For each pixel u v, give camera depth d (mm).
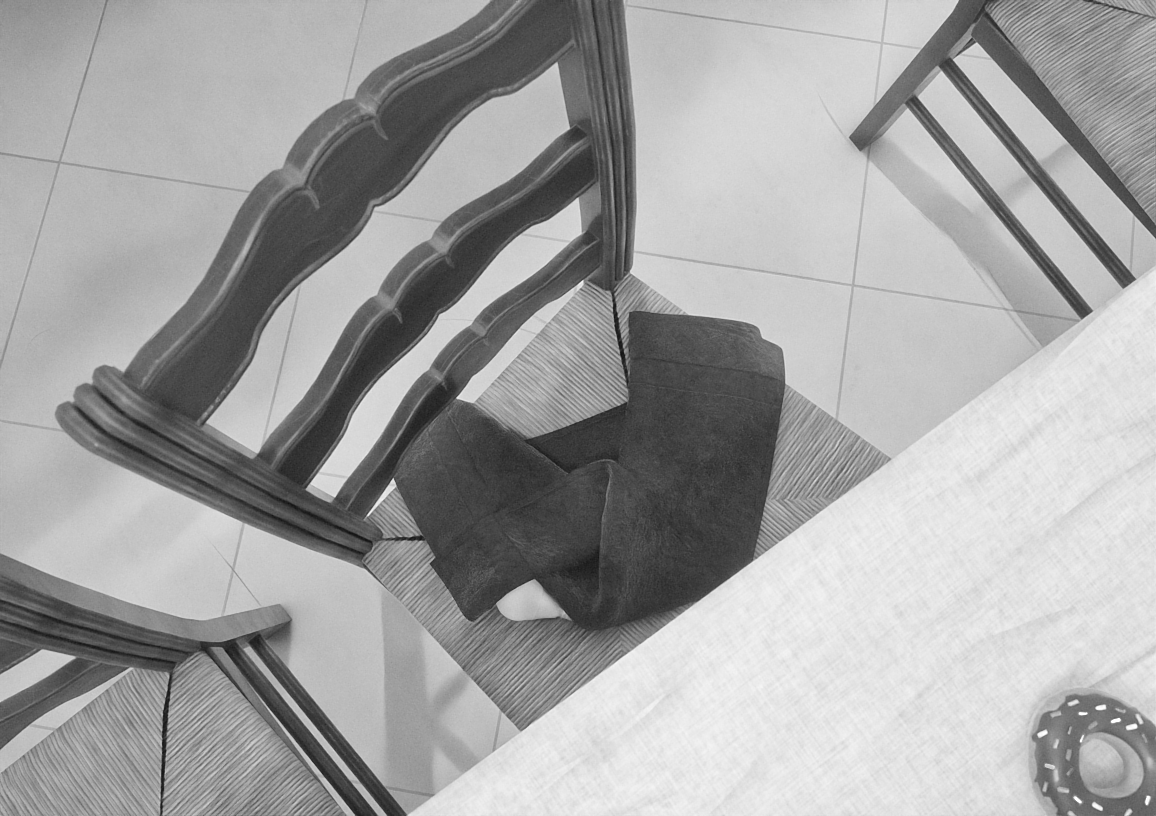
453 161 1701
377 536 1096
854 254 1667
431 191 1690
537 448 1129
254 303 705
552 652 1088
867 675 785
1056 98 1248
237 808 1057
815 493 1123
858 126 1660
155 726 1073
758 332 1182
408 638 1544
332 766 1223
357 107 682
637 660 770
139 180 1695
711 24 1751
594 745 761
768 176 1695
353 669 1535
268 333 1641
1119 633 798
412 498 1106
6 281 1660
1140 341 824
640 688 768
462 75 725
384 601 1556
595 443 1132
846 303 1650
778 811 769
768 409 1131
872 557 791
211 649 1120
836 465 1128
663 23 1752
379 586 1560
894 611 791
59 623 835
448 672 1534
